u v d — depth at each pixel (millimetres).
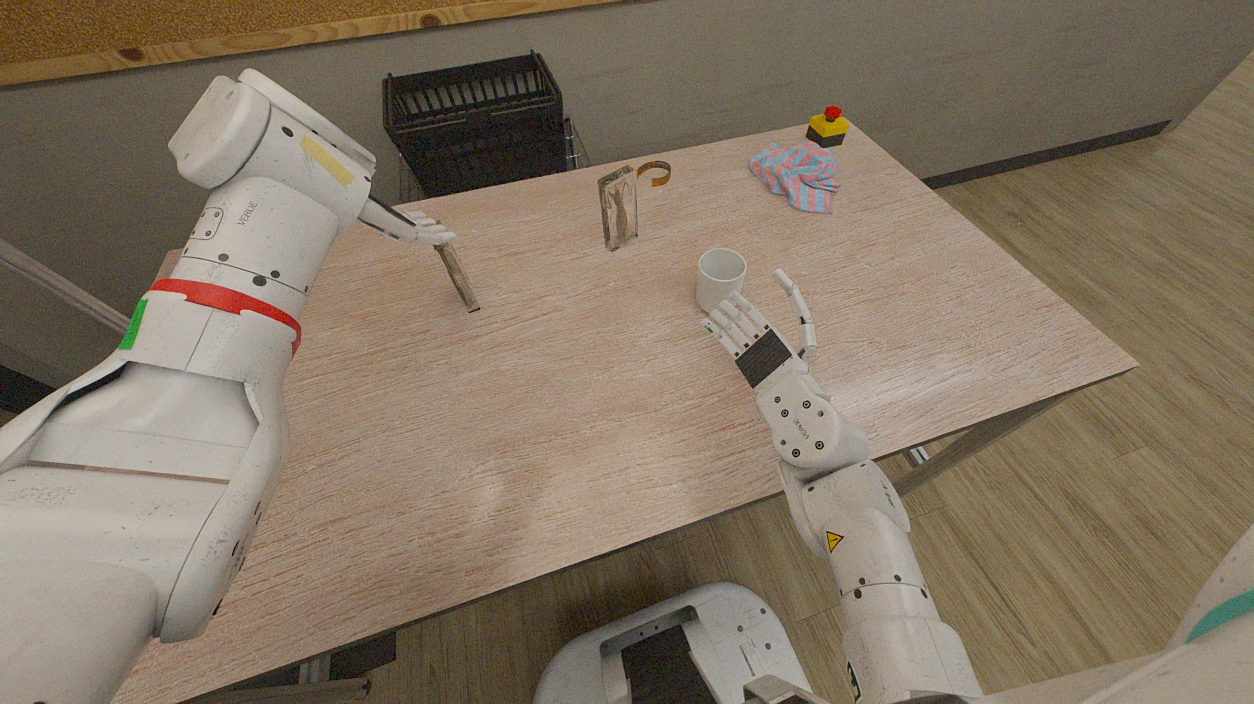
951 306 784
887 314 776
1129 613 1159
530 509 590
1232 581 128
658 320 779
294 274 327
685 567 1245
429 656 1135
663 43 1303
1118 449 1423
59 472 241
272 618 521
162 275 874
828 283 823
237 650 503
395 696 1089
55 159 1074
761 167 1023
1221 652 74
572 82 1309
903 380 696
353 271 869
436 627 1173
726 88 1476
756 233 911
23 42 904
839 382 696
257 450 290
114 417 262
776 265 854
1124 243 1991
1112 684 78
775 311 786
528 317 789
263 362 306
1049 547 1256
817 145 1045
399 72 1155
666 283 832
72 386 256
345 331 779
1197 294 1804
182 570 235
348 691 1031
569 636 1154
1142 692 73
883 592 364
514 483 611
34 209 1139
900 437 639
